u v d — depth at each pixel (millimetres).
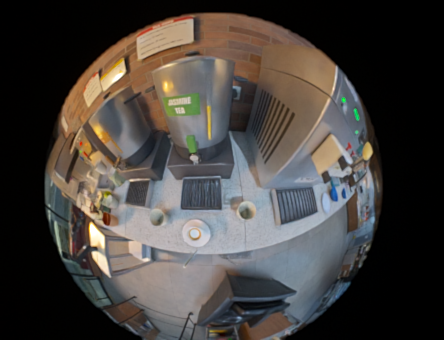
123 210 414
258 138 428
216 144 329
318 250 829
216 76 123
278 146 281
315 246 898
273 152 318
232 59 198
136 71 142
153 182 479
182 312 484
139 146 331
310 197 440
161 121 560
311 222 376
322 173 151
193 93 150
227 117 266
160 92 146
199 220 403
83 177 399
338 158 86
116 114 154
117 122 179
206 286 835
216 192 464
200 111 198
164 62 170
